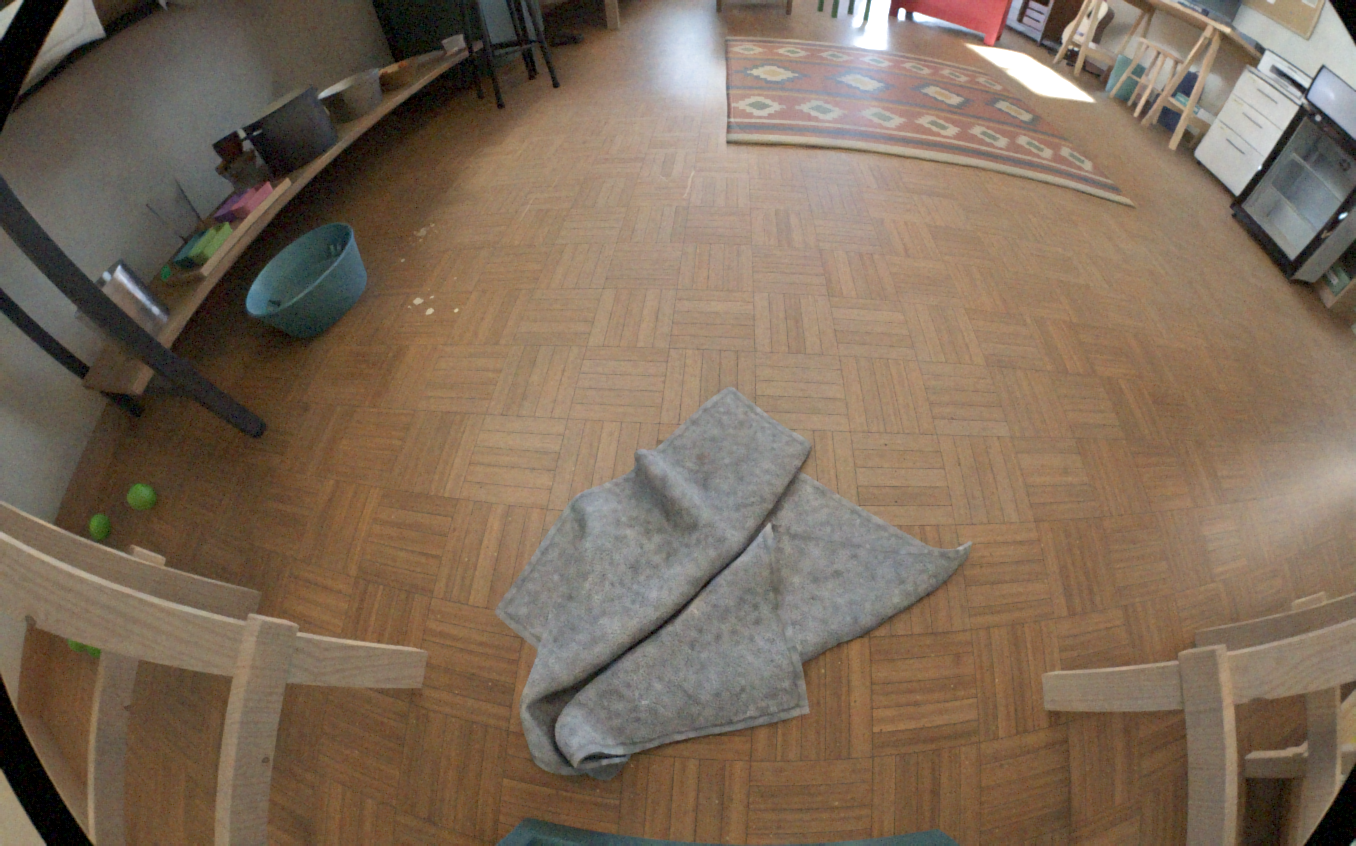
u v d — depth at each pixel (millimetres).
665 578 383
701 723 327
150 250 544
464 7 940
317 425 513
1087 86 1763
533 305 622
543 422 511
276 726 187
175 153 543
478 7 873
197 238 527
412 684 334
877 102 1089
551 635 351
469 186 848
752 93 1086
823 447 486
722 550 395
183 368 361
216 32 516
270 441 499
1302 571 311
